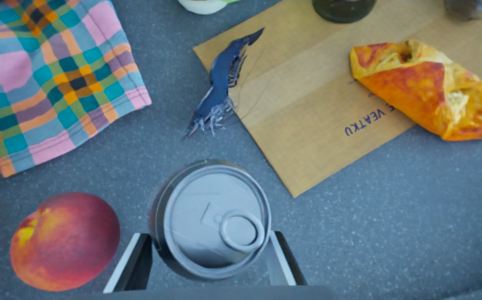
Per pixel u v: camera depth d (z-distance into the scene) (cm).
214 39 37.4
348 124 33.1
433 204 30.4
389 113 33.4
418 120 31.6
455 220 29.9
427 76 30.2
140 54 37.2
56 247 22.9
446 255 28.9
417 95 30.3
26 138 33.3
